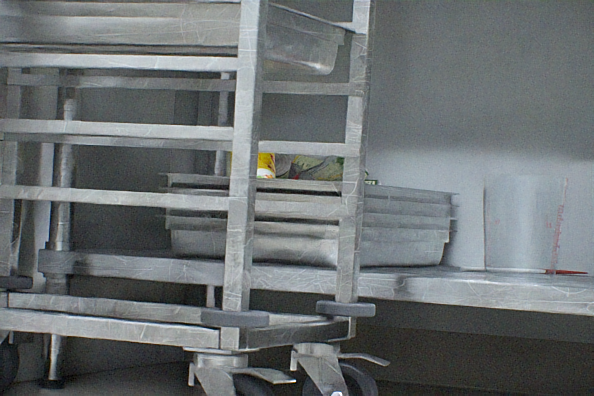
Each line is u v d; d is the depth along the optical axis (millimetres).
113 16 2164
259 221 2602
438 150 3120
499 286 2424
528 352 3045
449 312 3104
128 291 3083
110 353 3035
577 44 3028
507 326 3063
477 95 3095
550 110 3043
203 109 3299
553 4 3046
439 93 3122
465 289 2443
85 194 2151
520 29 3068
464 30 3107
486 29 3091
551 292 2396
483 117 3089
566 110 3033
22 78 2577
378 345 3151
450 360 3099
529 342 3045
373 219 2668
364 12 2375
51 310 2550
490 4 3090
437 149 3120
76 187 2895
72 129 2160
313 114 3213
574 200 3023
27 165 2751
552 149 3040
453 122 3110
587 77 3020
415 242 2865
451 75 3114
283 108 3236
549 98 3045
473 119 3096
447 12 3120
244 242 2041
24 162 2742
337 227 2555
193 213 2659
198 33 2124
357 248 2381
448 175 3111
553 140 3040
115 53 2200
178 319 2471
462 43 3108
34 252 2785
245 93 2045
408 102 3143
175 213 2671
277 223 2591
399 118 3149
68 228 2705
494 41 3085
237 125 2047
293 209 2406
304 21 2225
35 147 2770
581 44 3026
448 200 3005
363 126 2376
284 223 2587
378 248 2709
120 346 3067
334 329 2319
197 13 2119
